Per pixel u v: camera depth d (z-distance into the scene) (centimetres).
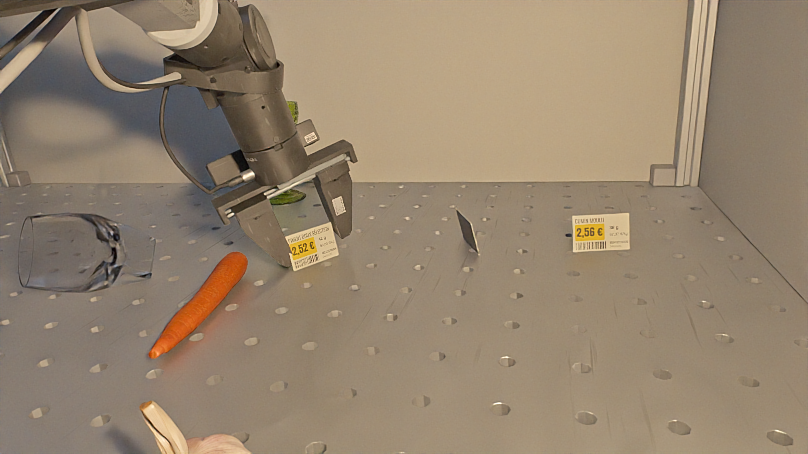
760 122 53.6
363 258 58.9
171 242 68.4
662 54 73.8
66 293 55.4
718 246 55.3
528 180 84.1
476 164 85.3
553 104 79.5
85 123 101.0
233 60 44.8
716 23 68.6
